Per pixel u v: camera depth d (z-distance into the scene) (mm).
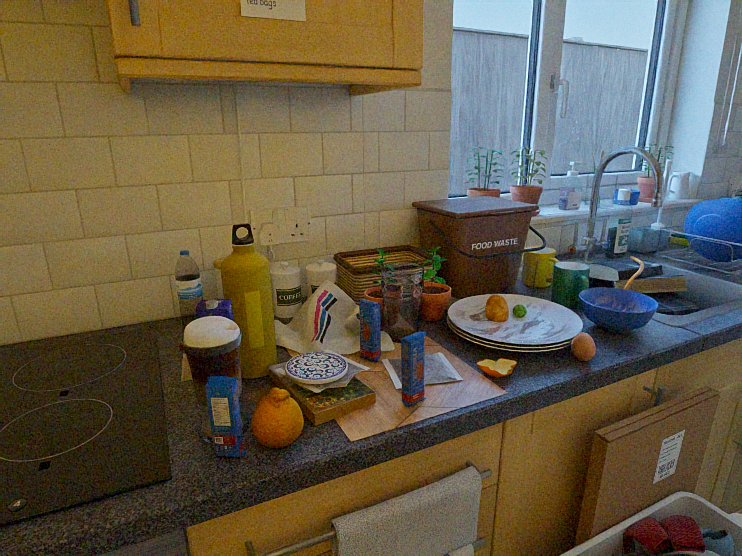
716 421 1142
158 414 692
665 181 1575
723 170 1864
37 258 921
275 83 1029
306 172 1115
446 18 1170
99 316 1002
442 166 1276
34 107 853
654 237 1582
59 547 484
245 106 1015
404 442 659
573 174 1541
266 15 702
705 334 959
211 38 679
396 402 730
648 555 835
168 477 566
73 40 851
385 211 1238
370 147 1169
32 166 876
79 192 922
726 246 1363
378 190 1211
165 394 757
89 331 1000
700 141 1791
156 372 814
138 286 1019
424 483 730
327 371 730
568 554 816
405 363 700
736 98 1787
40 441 630
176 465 595
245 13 688
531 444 831
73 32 848
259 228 1093
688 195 1863
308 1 728
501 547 871
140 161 955
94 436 641
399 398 741
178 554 572
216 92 982
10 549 469
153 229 1002
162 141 963
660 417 856
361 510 651
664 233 1601
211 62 693
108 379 791
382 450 645
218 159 1021
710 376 1052
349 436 649
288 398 620
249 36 700
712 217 1369
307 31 735
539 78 1539
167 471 575
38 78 844
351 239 1216
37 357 869
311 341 907
